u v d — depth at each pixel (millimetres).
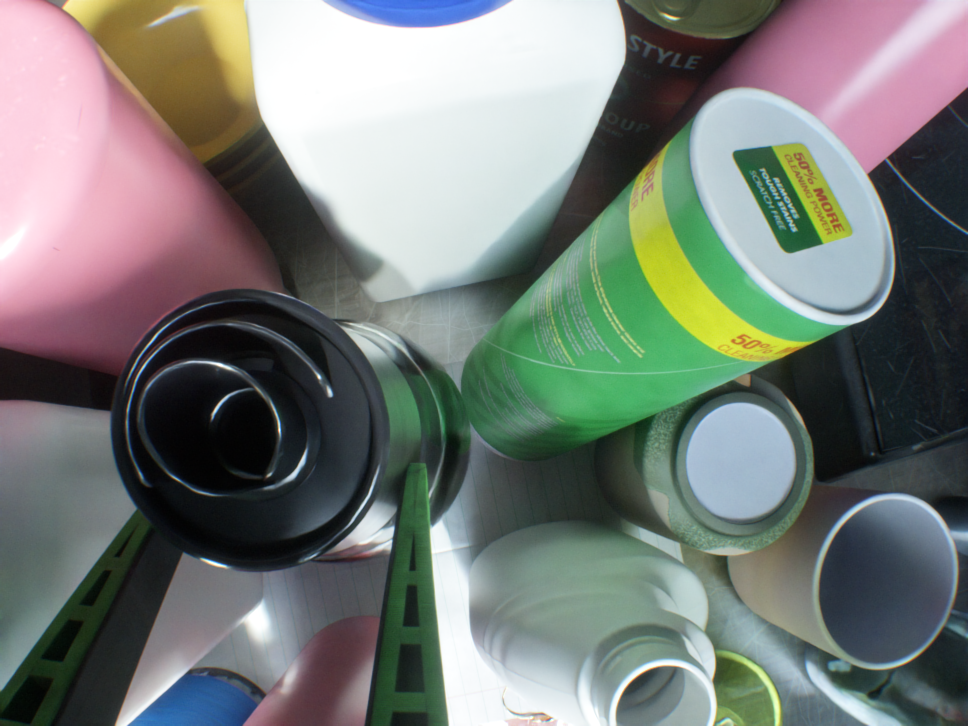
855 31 187
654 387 187
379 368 137
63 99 100
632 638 149
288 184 327
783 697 301
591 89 150
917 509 232
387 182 179
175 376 90
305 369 113
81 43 104
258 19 133
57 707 88
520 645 174
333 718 174
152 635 168
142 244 129
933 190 274
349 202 187
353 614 298
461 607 301
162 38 290
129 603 112
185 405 100
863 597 274
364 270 257
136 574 116
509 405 249
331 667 217
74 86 101
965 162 277
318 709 178
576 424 231
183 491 112
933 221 271
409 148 162
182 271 151
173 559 132
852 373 264
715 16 234
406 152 164
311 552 111
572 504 310
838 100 198
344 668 216
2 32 101
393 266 260
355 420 116
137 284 135
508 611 193
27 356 241
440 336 320
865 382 260
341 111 139
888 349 261
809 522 241
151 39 289
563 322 198
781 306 136
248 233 197
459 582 303
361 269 255
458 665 297
